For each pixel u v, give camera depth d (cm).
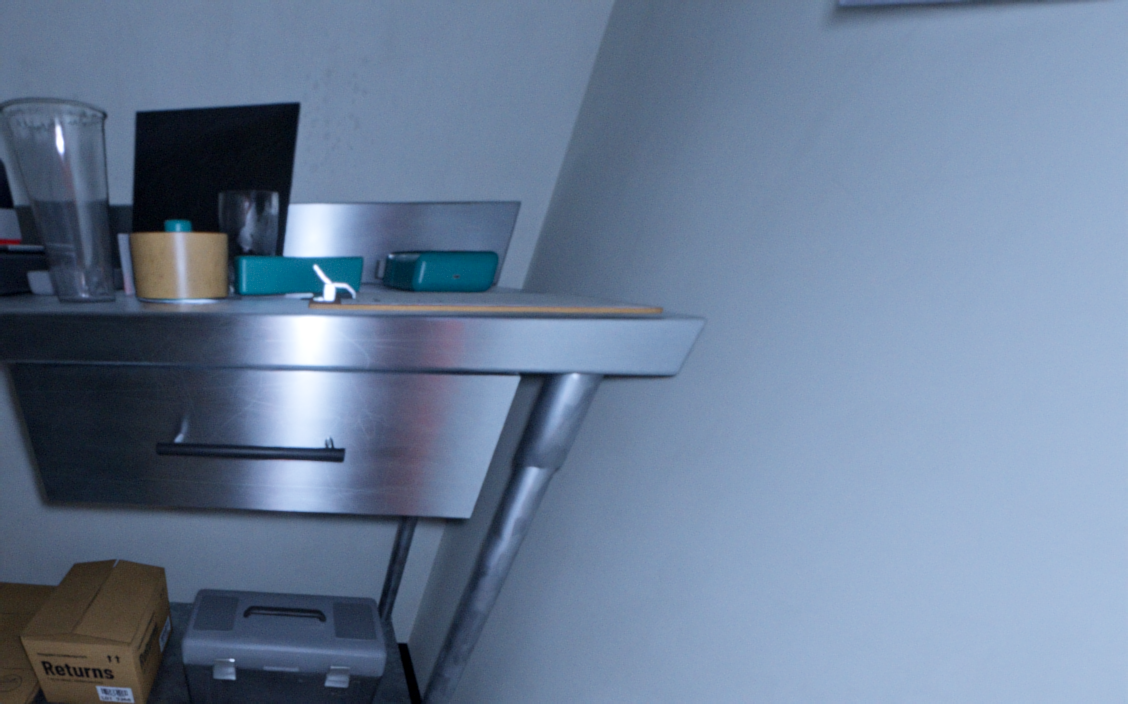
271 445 44.5
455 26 63.4
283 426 46.8
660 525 47.0
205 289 47.7
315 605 95.3
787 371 35.9
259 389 44.7
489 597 61.3
